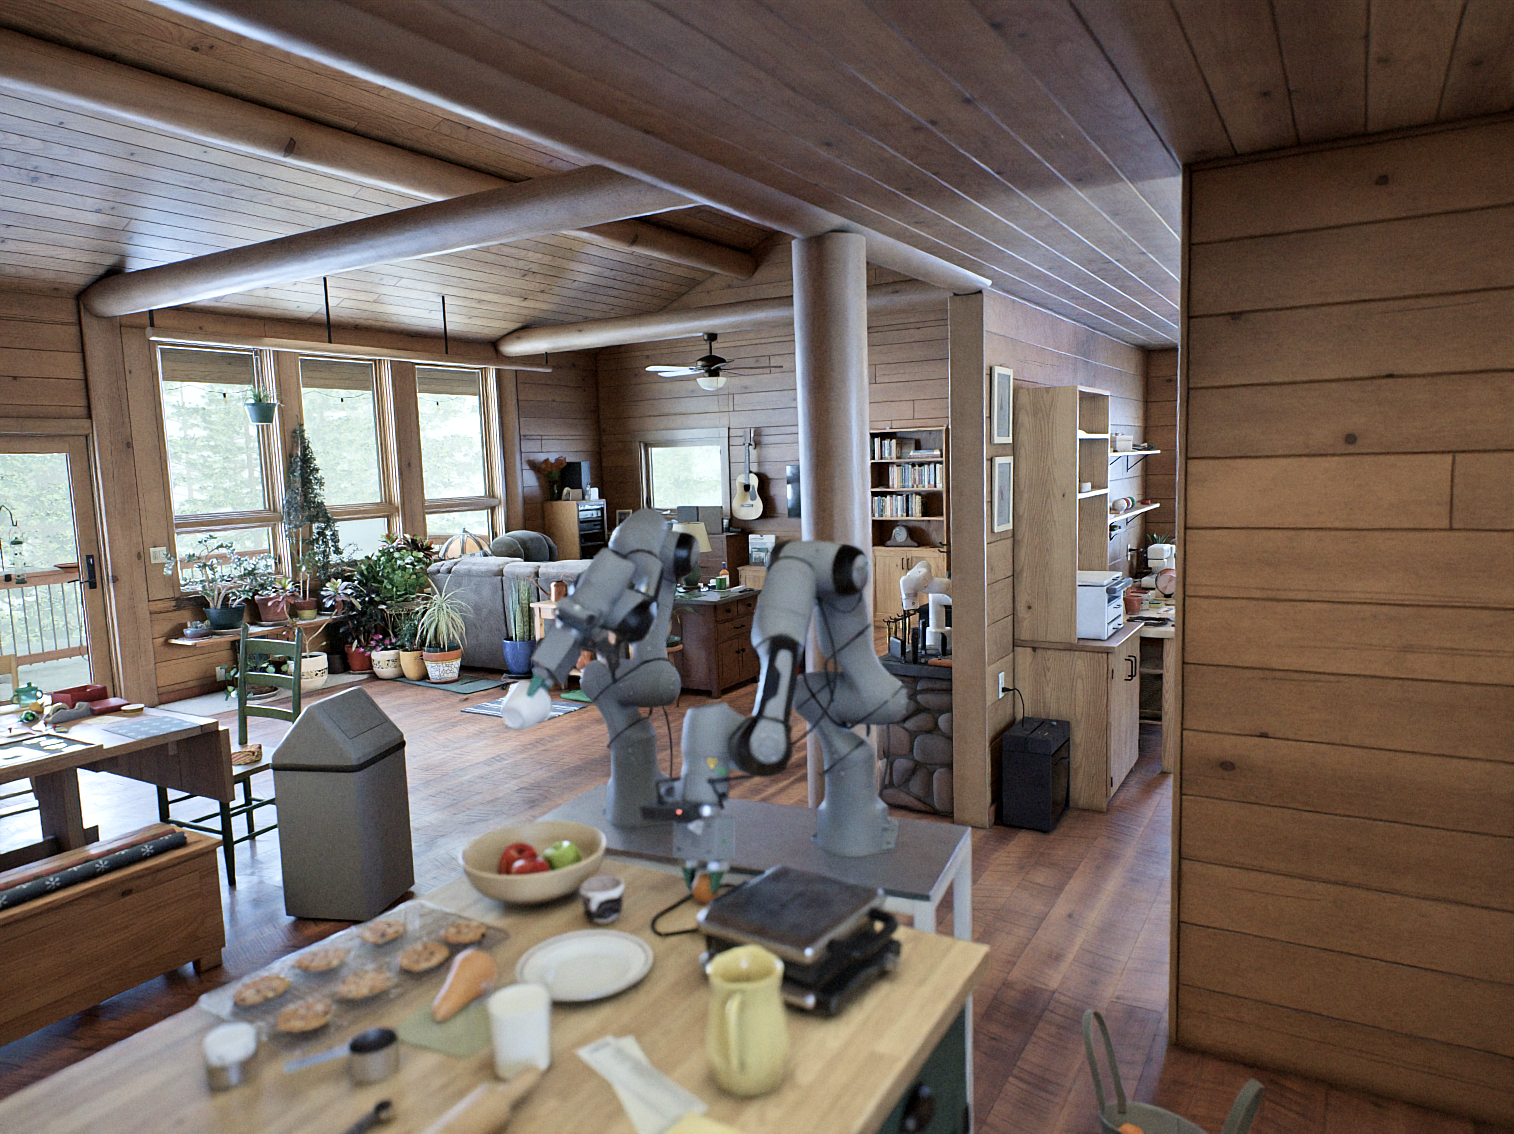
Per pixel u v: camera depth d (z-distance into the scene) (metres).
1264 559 2.617
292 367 8.397
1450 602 2.421
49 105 5.332
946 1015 1.447
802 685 2.168
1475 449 2.361
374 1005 1.496
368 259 5.540
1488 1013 2.479
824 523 3.197
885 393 9.973
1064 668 4.742
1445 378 2.375
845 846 2.145
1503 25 1.785
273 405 7.508
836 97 2.036
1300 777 2.633
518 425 10.659
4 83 4.781
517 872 1.797
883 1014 1.427
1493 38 1.843
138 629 7.382
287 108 6.016
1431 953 2.526
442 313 9.327
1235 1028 2.790
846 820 2.146
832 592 1.975
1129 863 4.134
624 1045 1.371
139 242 6.698
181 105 5.399
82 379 7.051
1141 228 3.356
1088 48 1.828
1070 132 2.311
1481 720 2.417
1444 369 2.373
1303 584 2.577
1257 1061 2.770
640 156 2.276
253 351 7.499
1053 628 4.747
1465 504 2.383
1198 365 2.643
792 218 2.902
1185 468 2.692
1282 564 2.597
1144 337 6.740
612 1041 1.380
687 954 1.619
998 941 3.513
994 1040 2.924
